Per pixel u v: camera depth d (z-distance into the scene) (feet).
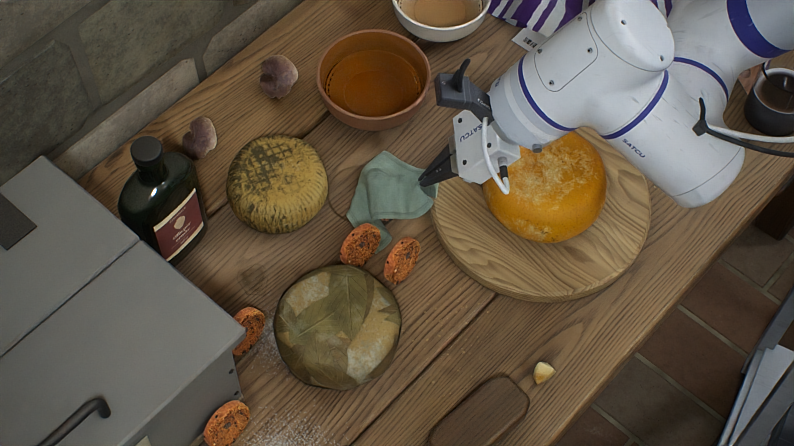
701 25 4.435
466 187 5.080
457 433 4.442
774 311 8.098
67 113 4.834
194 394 4.225
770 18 4.198
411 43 5.314
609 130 4.273
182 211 4.688
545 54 4.235
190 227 4.821
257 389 4.672
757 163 5.281
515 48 5.574
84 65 4.754
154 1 4.834
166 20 4.970
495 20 5.656
